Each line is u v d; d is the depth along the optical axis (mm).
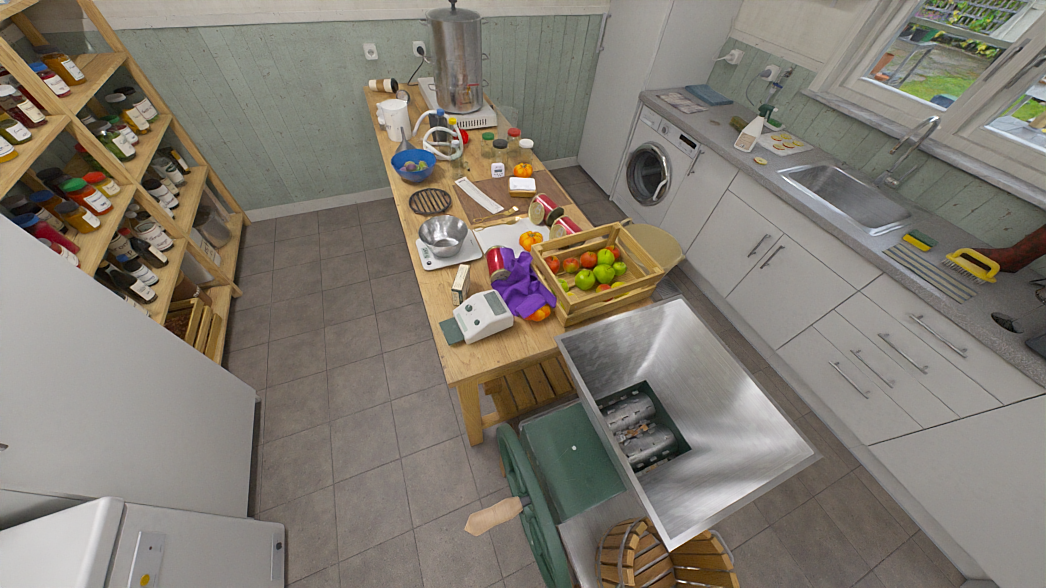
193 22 1651
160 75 1752
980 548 1288
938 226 1483
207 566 922
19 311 753
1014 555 1204
